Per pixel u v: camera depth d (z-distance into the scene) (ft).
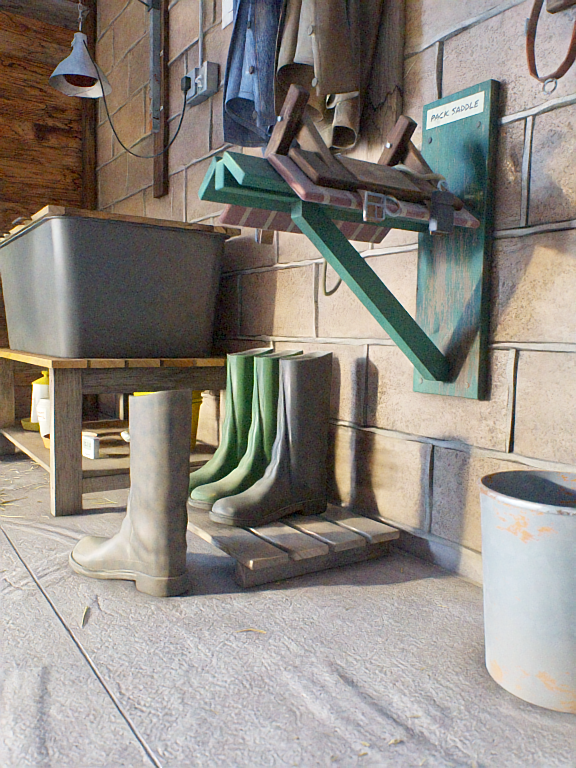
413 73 4.347
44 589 3.786
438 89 4.159
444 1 4.103
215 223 6.882
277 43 4.466
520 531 2.641
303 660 3.020
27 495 5.922
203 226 5.805
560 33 3.431
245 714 2.582
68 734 2.432
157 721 2.524
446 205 3.273
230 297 6.646
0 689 2.727
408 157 3.674
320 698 2.707
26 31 9.815
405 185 3.286
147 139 8.455
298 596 3.757
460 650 3.146
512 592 2.706
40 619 3.393
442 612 3.577
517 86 3.666
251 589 3.846
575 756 2.362
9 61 9.718
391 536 4.369
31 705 2.615
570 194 3.408
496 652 2.836
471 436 4.019
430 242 4.140
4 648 3.078
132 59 8.826
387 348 4.645
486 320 3.848
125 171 9.197
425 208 3.340
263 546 4.014
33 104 9.957
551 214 3.505
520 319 3.694
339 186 3.032
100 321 5.488
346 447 5.086
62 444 5.242
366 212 2.968
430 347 3.924
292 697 2.710
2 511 5.387
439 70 4.151
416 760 2.322
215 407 7.009
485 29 3.843
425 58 4.250
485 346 3.862
